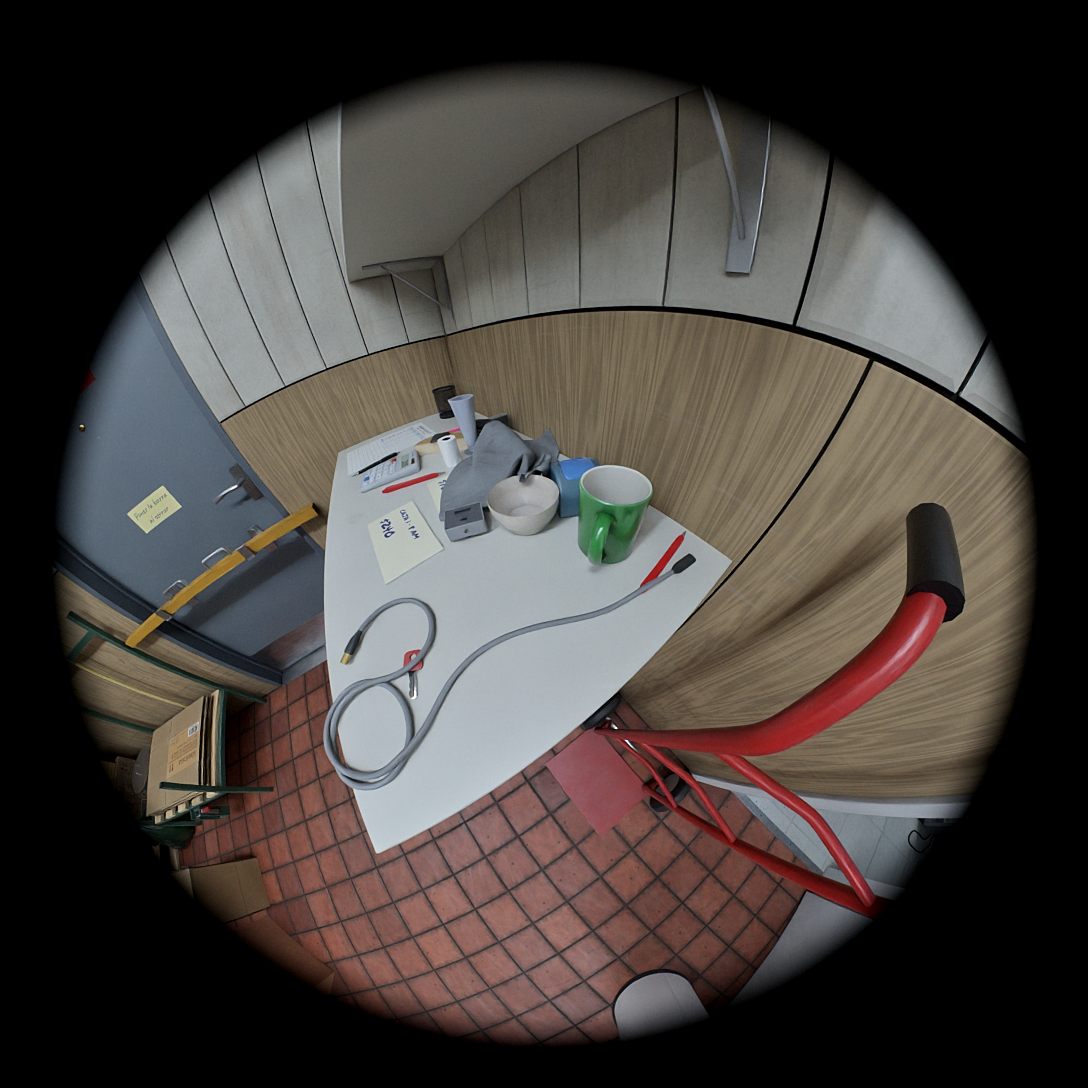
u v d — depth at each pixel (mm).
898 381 68
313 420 551
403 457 499
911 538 71
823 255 60
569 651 219
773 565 232
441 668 211
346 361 519
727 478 239
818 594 193
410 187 132
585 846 587
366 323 481
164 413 245
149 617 337
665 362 224
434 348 648
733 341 157
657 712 728
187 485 385
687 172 75
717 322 157
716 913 326
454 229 278
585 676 203
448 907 415
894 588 118
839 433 124
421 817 126
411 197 153
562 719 179
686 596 250
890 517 109
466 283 408
